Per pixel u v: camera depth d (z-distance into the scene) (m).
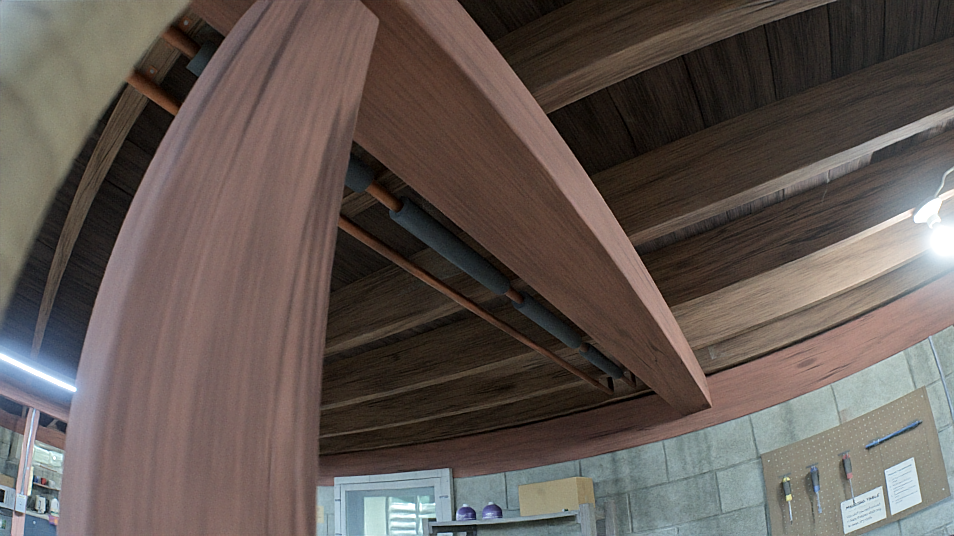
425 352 1.582
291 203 0.189
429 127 0.434
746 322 1.376
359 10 0.300
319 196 0.207
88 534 0.071
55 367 2.028
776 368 1.641
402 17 0.328
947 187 0.745
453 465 2.340
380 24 0.331
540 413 2.112
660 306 0.989
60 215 0.889
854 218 0.923
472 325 1.518
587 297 0.760
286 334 0.164
